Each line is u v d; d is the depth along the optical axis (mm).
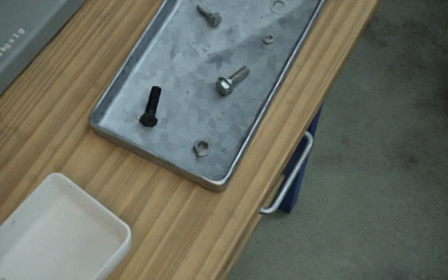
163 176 750
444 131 1762
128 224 728
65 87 796
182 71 800
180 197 740
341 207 1680
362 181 1707
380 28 1891
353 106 1793
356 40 841
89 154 761
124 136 766
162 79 795
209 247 718
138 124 772
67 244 716
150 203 738
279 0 837
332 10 838
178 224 728
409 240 1645
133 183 747
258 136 769
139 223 729
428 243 1642
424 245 1640
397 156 1734
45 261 708
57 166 756
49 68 807
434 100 1799
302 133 791
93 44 820
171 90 789
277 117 779
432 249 1636
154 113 765
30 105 787
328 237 1649
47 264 707
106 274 685
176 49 812
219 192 742
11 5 789
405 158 1732
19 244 714
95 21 833
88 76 802
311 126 1218
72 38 823
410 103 1796
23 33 774
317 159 1732
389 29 1889
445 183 1704
